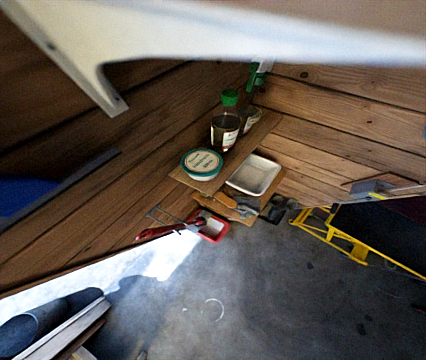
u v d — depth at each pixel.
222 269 1.324
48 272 0.286
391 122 0.439
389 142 0.494
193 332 1.117
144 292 1.230
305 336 1.121
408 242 0.909
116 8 0.065
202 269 1.320
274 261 1.365
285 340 1.107
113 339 1.089
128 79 0.171
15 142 0.131
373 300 1.239
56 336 0.822
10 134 0.125
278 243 1.442
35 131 0.137
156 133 0.271
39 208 0.174
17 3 0.090
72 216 0.241
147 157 0.300
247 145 0.481
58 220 0.224
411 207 1.662
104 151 0.193
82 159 0.191
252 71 0.269
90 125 0.171
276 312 1.186
